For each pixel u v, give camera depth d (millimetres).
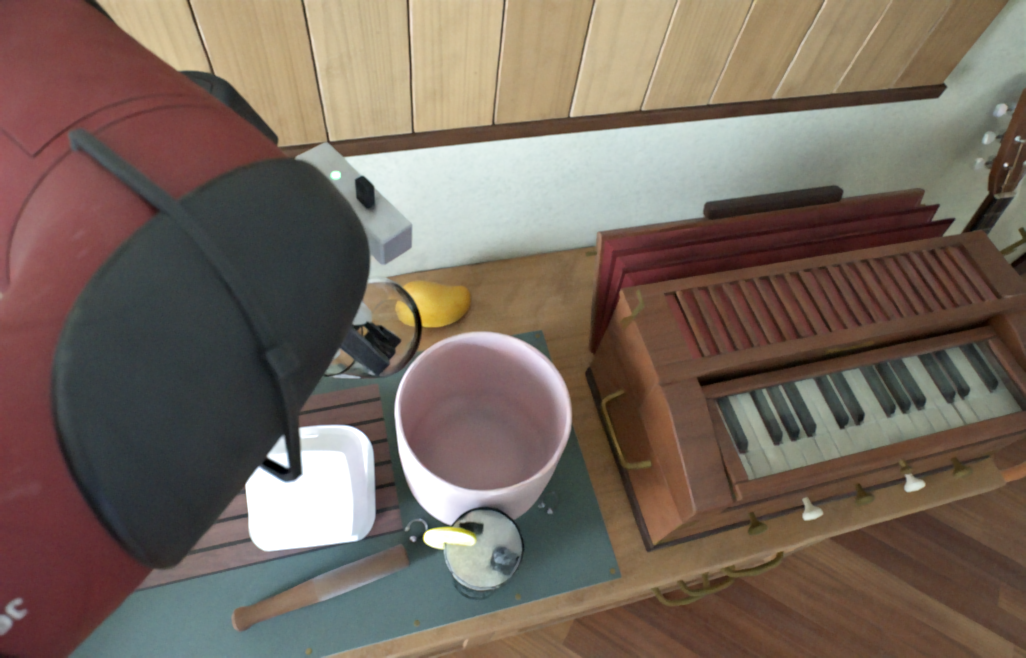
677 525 723
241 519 797
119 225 137
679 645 1514
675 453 698
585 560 816
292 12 595
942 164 1160
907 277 825
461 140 780
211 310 137
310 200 165
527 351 758
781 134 968
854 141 1030
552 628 1506
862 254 831
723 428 715
